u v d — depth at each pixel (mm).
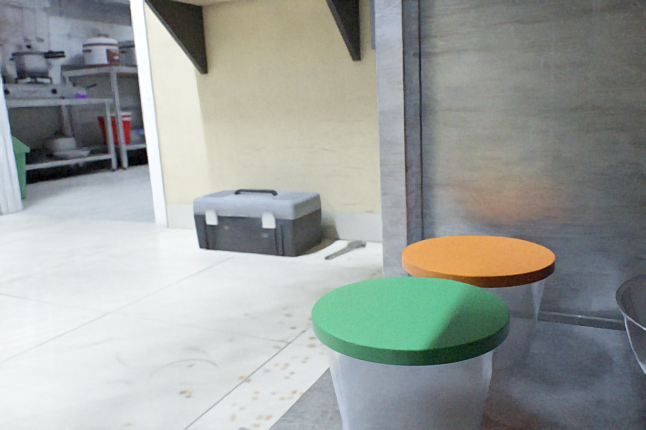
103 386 976
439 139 711
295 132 1919
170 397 926
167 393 940
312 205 1809
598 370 544
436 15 682
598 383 520
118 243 2044
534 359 573
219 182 2109
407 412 488
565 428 453
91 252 1931
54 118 4673
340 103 1822
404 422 474
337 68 1801
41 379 1014
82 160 4260
